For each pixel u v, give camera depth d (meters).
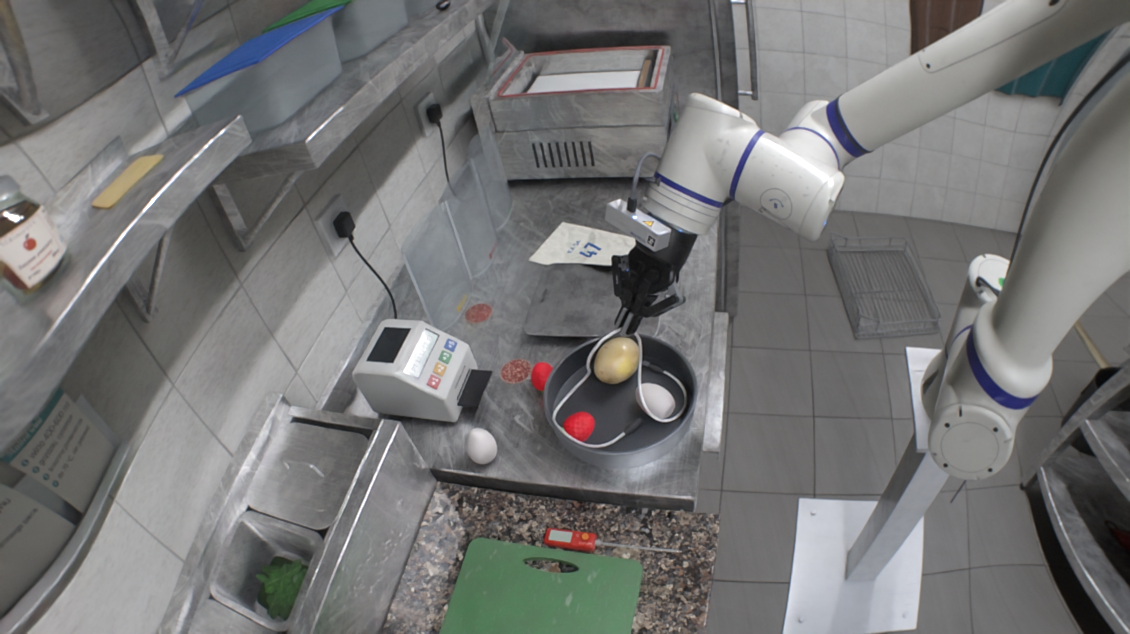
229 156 0.482
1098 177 0.351
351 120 0.607
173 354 0.690
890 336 2.026
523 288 1.223
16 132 0.412
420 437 0.997
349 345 1.106
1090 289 0.402
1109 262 0.376
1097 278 0.391
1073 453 1.419
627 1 1.457
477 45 1.574
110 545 0.534
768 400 1.961
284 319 0.929
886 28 1.872
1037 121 1.828
